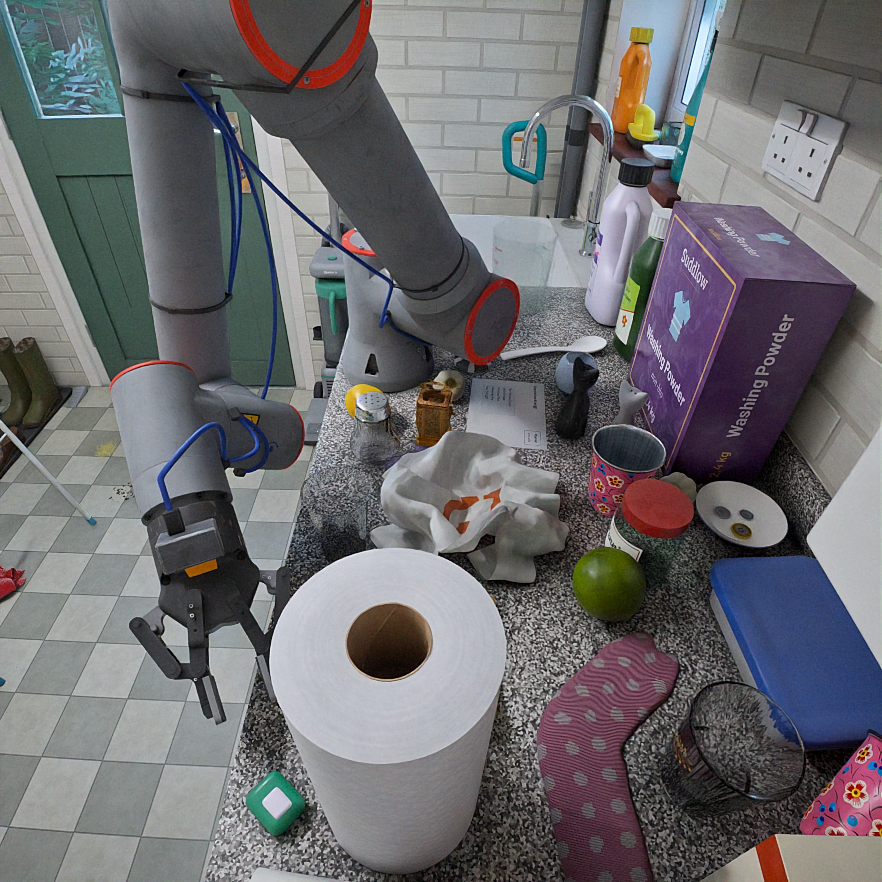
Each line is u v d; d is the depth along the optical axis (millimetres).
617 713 483
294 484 1964
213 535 391
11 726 1297
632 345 914
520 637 546
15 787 1195
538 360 937
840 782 391
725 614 526
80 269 2050
